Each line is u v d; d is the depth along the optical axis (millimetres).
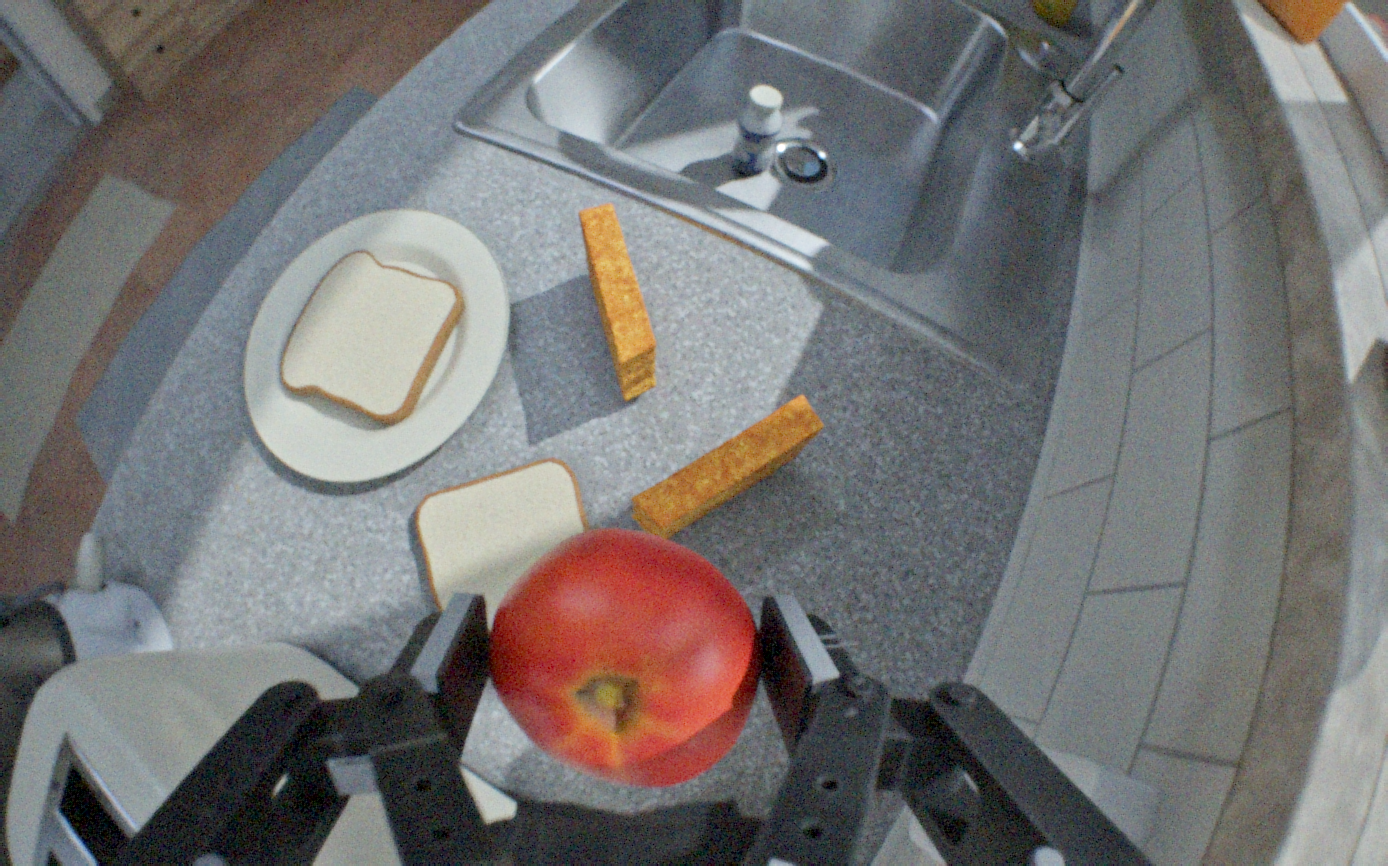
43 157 1516
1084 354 375
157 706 143
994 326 386
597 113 549
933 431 363
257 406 324
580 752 113
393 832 53
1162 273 297
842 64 679
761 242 389
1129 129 400
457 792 62
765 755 304
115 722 120
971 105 558
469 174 399
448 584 308
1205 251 251
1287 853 61
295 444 320
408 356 333
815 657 108
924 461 357
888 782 91
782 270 388
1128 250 353
